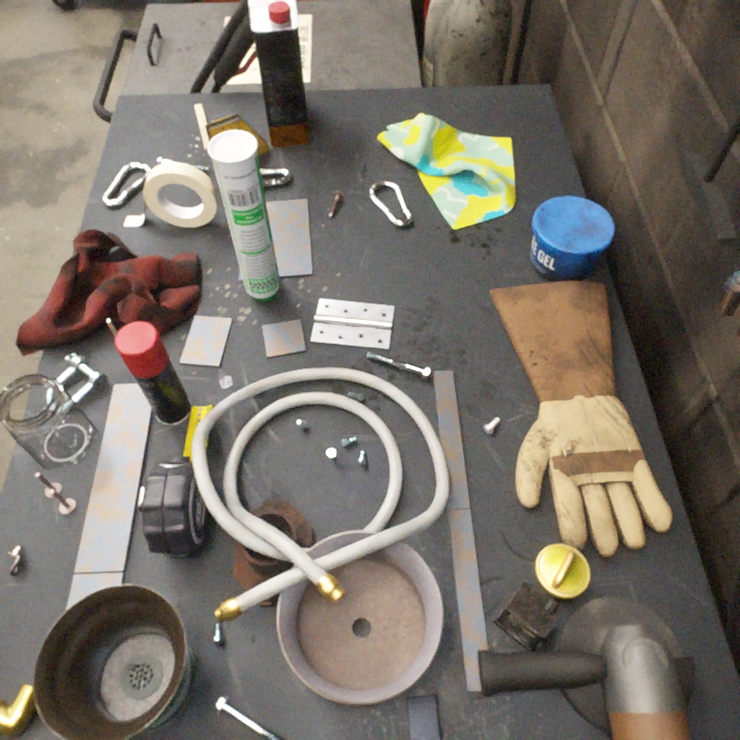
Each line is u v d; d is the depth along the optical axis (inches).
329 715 23.63
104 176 39.85
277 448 29.59
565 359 31.06
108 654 23.27
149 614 22.15
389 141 40.69
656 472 28.86
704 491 31.67
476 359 32.25
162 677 23.04
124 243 36.72
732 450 29.21
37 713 23.71
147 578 26.38
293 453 29.45
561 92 51.16
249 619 25.49
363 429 30.11
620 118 40.11
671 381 34.67
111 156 40.88
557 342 31.62
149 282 33.28
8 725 22.76
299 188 39.18
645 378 37.81
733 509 29.22
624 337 32.96
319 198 38.69
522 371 31.85
